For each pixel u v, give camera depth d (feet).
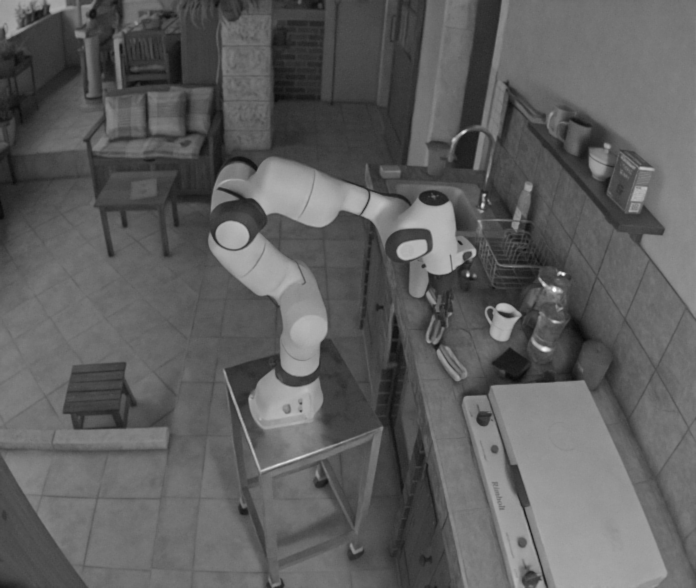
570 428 4.126
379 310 7.842
